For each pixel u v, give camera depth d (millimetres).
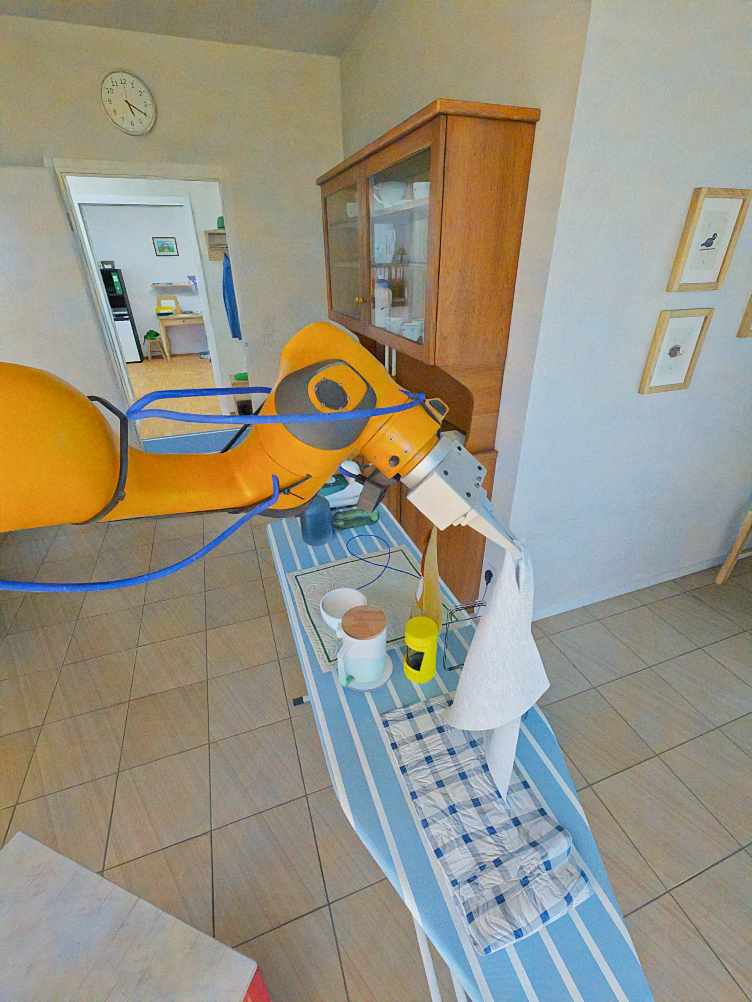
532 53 1283
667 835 1367
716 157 1386
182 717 1734
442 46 1682
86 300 2712
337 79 2702
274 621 2188
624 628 2125
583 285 1432
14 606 2301
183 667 1947
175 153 2604
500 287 1509
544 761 693
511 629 550
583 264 1398
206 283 4407
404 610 991
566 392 1609
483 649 575
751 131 1386
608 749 1606
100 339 2829
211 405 5420
